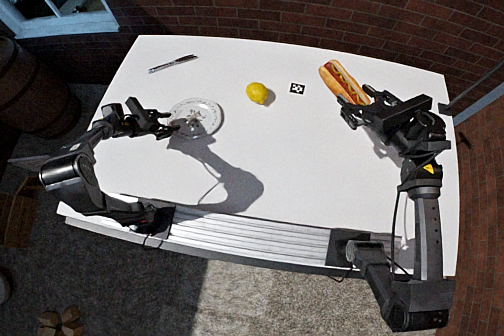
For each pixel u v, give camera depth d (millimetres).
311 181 858
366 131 913
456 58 1105
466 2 776
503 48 922
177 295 1517
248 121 937
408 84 984
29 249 1619
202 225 781
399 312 337
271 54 1044
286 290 1517
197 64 1036
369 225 802
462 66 1144
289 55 1040
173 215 790
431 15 907
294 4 1052
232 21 1228
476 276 1203
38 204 1738
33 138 1938
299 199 839
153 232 766
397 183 845
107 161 903
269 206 835
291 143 905
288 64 1023
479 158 1425
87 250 1621
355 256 576
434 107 945
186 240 766
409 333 1365
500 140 1245
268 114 945
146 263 1591
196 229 777
